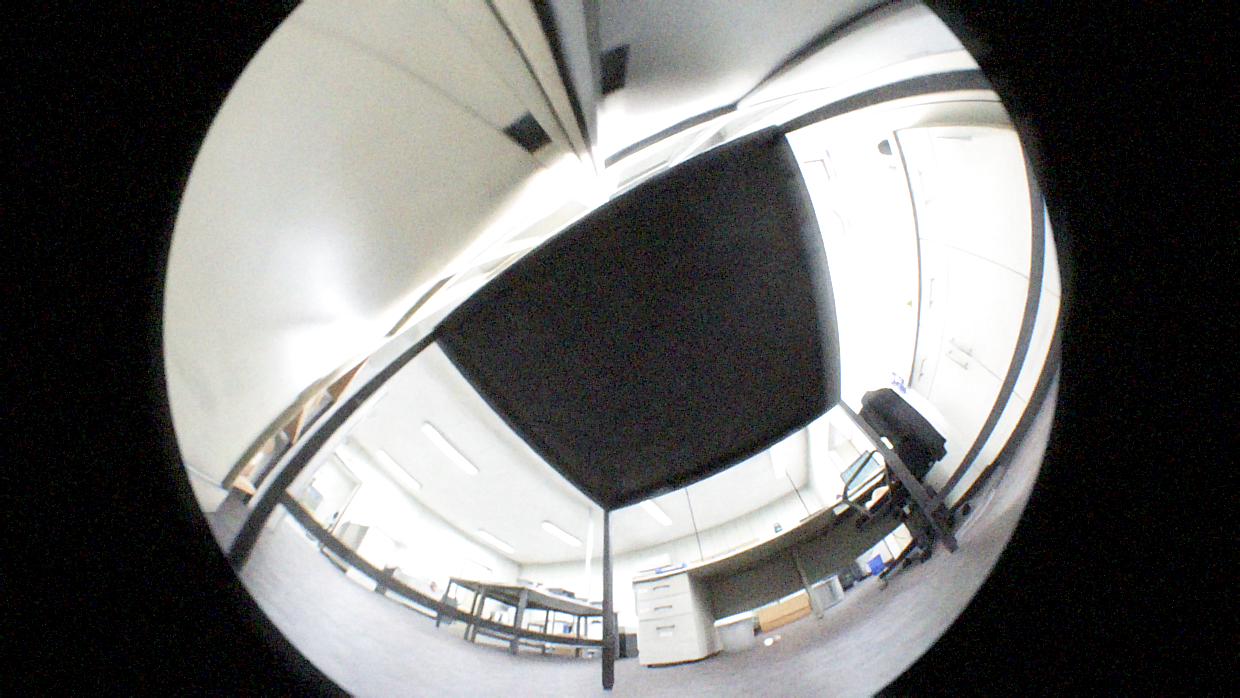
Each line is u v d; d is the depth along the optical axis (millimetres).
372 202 137
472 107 125
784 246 627
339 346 388
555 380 787
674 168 533
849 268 1351
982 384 293
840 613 459
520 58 102
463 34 60
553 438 886
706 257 645
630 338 733
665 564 4286
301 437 629
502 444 3430
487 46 78
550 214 1426
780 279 665
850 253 1274
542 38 88
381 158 106
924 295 599
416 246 291
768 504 4421
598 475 973
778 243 624
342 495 4452
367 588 1262
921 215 469
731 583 1393
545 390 802
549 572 5294
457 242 418
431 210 234
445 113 113
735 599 1243
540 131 243
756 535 3975
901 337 1026
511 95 138
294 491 463
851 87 533
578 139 293
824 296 673
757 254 639
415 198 186
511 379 786
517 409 834
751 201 583
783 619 1354
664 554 4512
